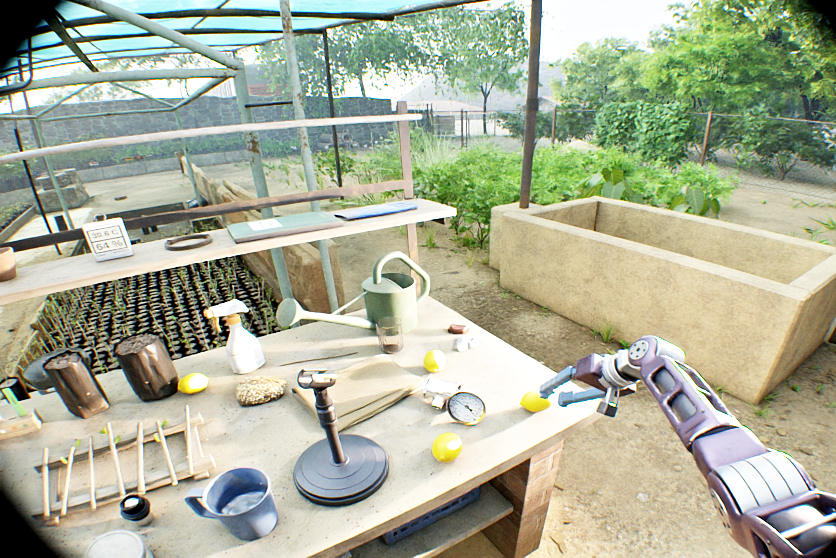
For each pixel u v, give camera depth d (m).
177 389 0.990
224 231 1.004
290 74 1.553
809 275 1.797
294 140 14.281
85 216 6.431
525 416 0.888
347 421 0.867
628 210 3.126
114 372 1.760
